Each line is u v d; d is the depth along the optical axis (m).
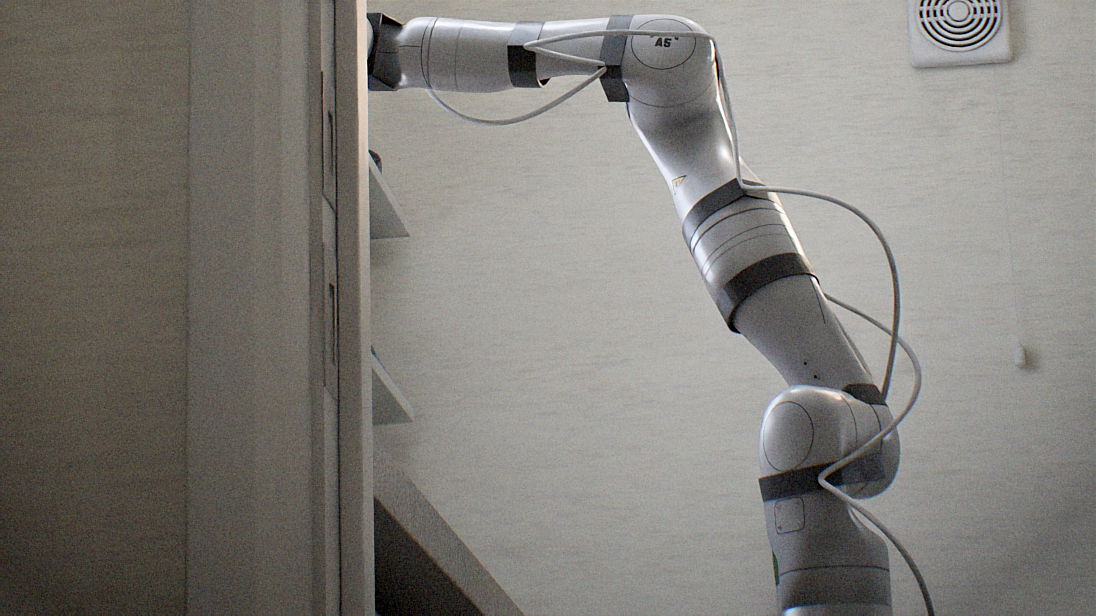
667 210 4.642
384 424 4.578
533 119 4.719
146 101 1.460
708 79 2.715
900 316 4.542
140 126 1.456
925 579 4.403
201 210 1.422
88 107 1.462
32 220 1.446
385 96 4.761
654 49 2.705
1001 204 4.583
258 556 1.362
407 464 4.552
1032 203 4.578
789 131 4.664
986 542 4.411
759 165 4.650
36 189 1.451
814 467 2.427
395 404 4.388
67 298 1.430
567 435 4.539
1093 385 4.472
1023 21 4.681
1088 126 4.611
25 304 1.431
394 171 4.716
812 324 2.556
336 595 1.395
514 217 4.667
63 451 1.404
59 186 1.450
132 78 1.465
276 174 1.428
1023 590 4.381
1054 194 4.579
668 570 4.451
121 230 1.439
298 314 1.404
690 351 4.561
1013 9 4.690
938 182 4.607
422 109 4.747
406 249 4.670
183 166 1.446
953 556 4.409
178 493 1.391
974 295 4.540
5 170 1.456
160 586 1.377
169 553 1.381
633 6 4.765
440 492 4.531
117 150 1.453
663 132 2.743
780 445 2.465
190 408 1.389
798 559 2.426
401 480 1.864
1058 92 4.635
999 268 4.550
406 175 4.712
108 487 1.396
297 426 1.386
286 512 1.372
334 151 1.471
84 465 1.401
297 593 1.359
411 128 4.738
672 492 4.490
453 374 4.592
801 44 4.711
